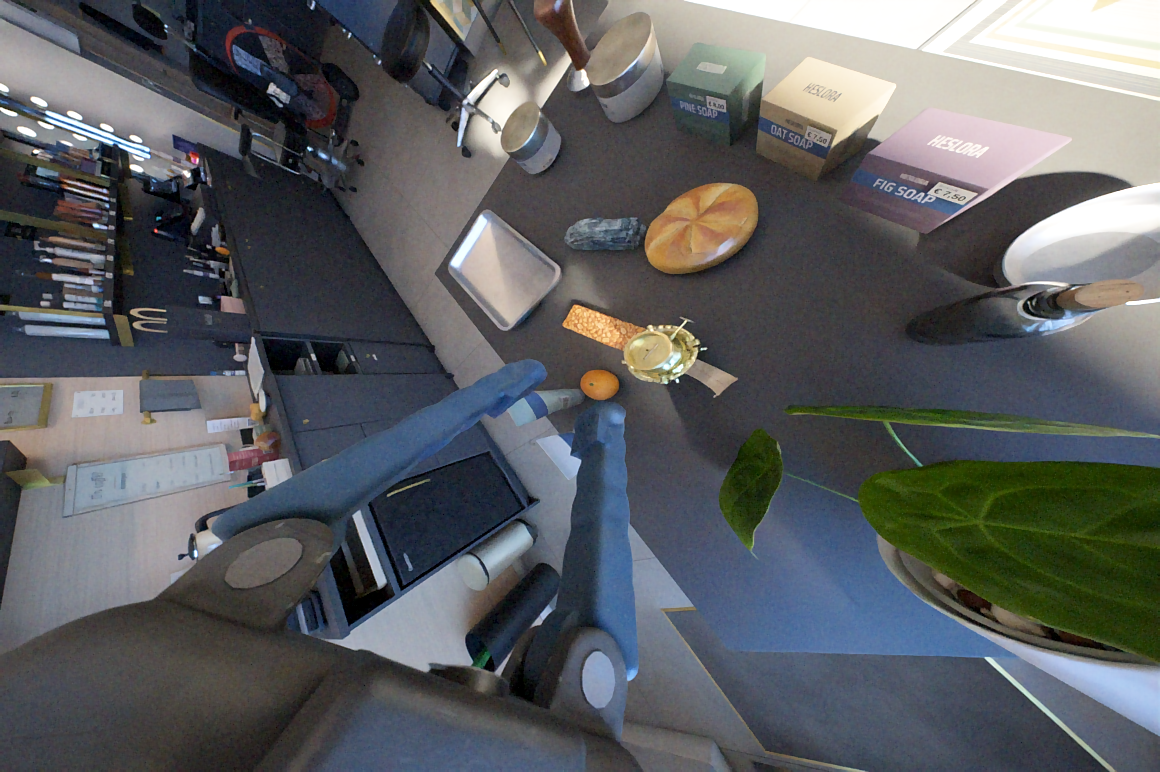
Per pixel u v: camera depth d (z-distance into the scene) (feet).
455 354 6.121
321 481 0.200
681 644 3.591
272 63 7.290
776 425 0.816
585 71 1.042
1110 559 0.263
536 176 1.281
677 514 0.996
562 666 0.180
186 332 3.686
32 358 3.390
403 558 3.098
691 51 0.725
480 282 1.533
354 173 8.711
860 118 0.575
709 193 0.774
